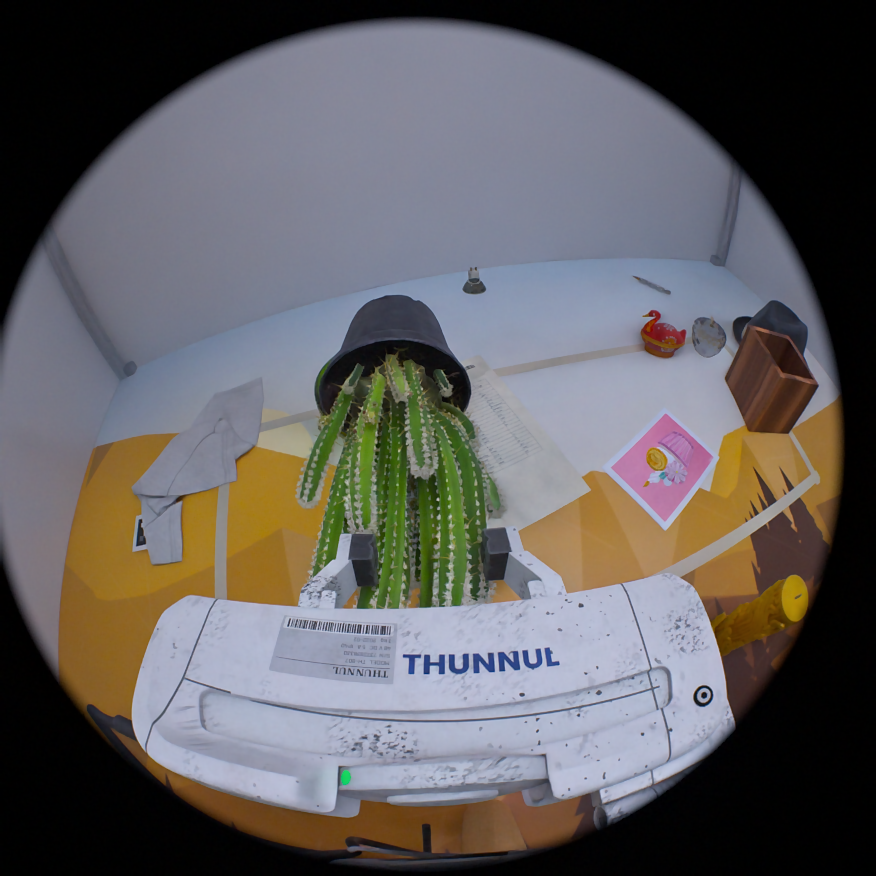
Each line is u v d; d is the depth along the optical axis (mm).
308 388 645
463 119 537
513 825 181
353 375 237
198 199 554
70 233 466
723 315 669
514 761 64
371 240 732
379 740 81
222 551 474
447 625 112
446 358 247
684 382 556
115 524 519
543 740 76
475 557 174
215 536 490
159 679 83
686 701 72
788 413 416
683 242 797
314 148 543
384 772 63
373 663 100
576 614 110
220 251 662
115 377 772
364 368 251
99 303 636
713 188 635
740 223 669
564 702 86
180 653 96
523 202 704
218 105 405
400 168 613
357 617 116
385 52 394
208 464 550
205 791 257
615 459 485
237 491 533
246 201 594
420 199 675
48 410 504
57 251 465
